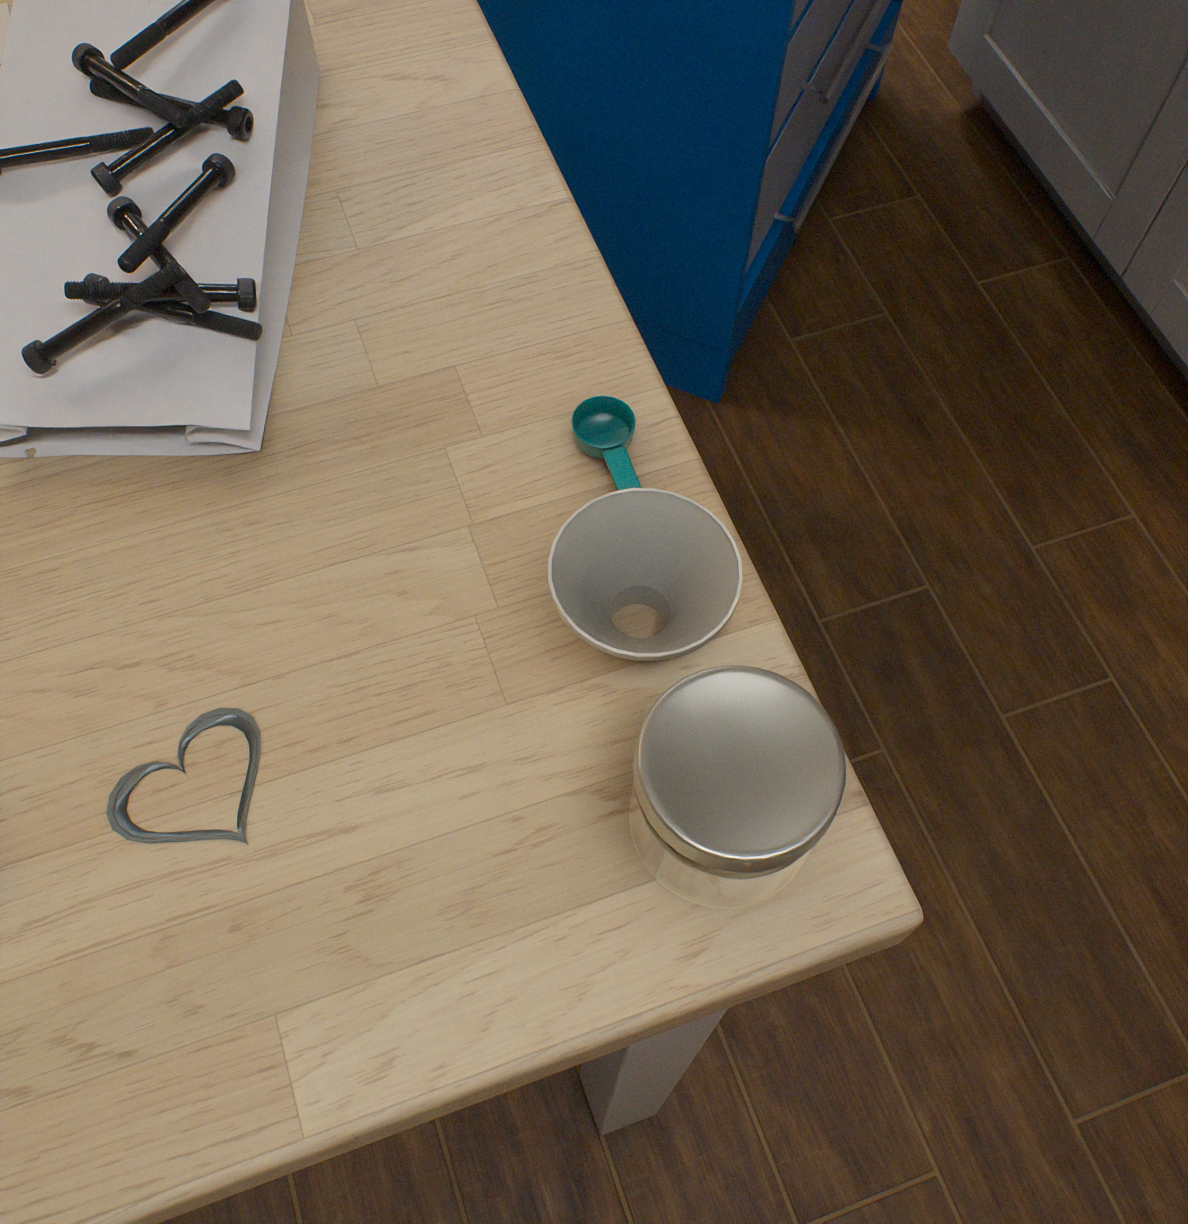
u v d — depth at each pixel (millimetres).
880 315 1749
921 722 1449
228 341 526
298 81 628
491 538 514
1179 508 1597
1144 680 1478
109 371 521
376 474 529
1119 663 1489
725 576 460
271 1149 402
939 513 1589
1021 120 1753
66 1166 398
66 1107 407
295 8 607
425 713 476
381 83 647
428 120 634
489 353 561
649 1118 1238
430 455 534
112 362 522
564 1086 1252
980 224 1835
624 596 491
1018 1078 1261
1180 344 1579
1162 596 1534
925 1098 1251
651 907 441
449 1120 1235
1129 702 1465
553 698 480
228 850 449
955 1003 1296
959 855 1372
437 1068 414
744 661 488
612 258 1518
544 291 580
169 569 505
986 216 1843
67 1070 412
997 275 1787
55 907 438
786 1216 1198
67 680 481
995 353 1717
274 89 566
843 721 1448
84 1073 412
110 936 434
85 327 506
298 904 440
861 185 1871
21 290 531
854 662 1485
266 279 574
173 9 558
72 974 427
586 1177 1212
